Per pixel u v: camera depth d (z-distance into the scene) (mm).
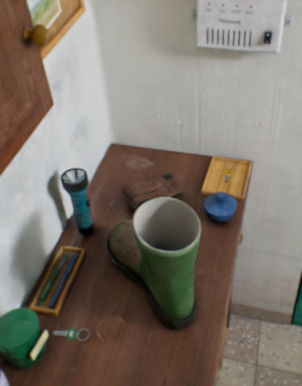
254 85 1201
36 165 1008
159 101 1299
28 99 802
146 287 1010
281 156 1328
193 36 1151
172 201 890
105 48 1230
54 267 1089
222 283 1049
